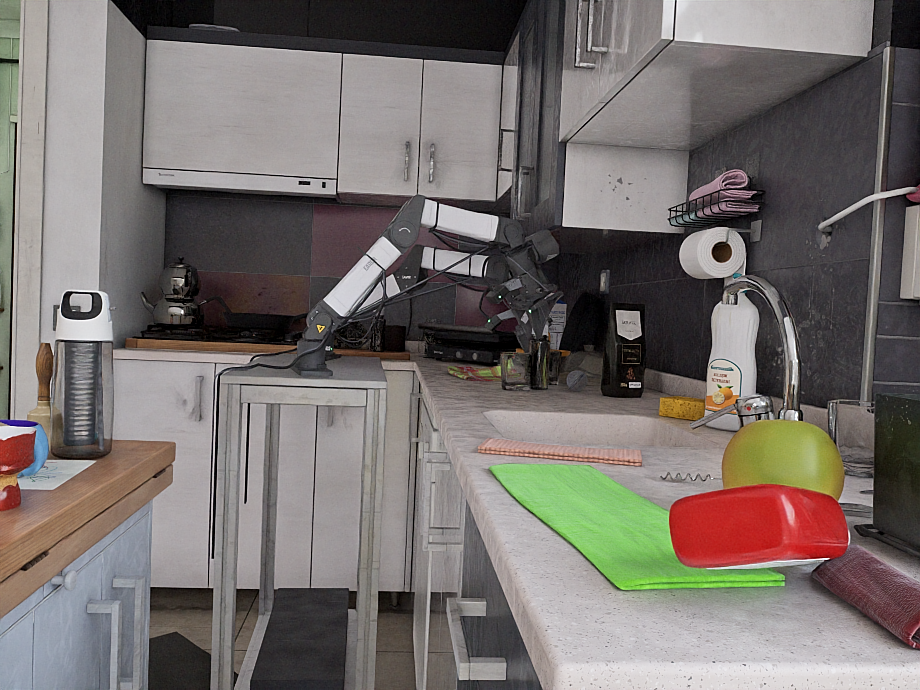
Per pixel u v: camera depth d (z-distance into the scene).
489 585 0.774
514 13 3.236
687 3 1.141
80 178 2.450
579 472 0.842
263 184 2.872
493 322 2.029
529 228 2.196
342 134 2.886
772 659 0.404
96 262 2.467
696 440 1.210
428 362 2.680
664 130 1.681
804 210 1.333
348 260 3.228
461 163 2.929
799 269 1.341
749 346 1.265
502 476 0.819
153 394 2.609
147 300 2.768
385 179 2.907
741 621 0.455
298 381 1.555
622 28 1.347
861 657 0.411
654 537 0.608
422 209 1.718
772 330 1.428
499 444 0.994
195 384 2.581
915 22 1.125
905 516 0.598
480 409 1.416
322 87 2.871
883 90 1.121
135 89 2.729
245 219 3.184
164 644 2.398
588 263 2.801
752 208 1.473
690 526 0.462
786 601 0.492
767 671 0.397
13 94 4.457
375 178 2.904
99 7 2.430
